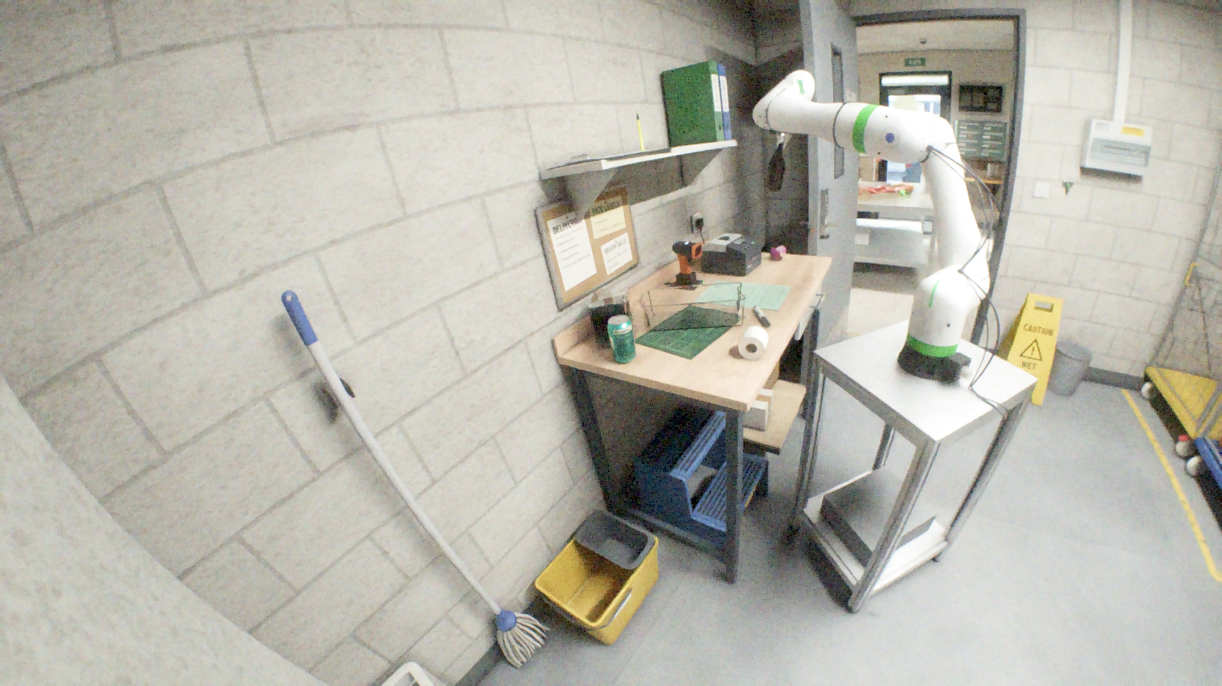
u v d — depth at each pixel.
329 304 0.629
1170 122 0.892
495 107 0.823
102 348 0.329
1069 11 0.981
